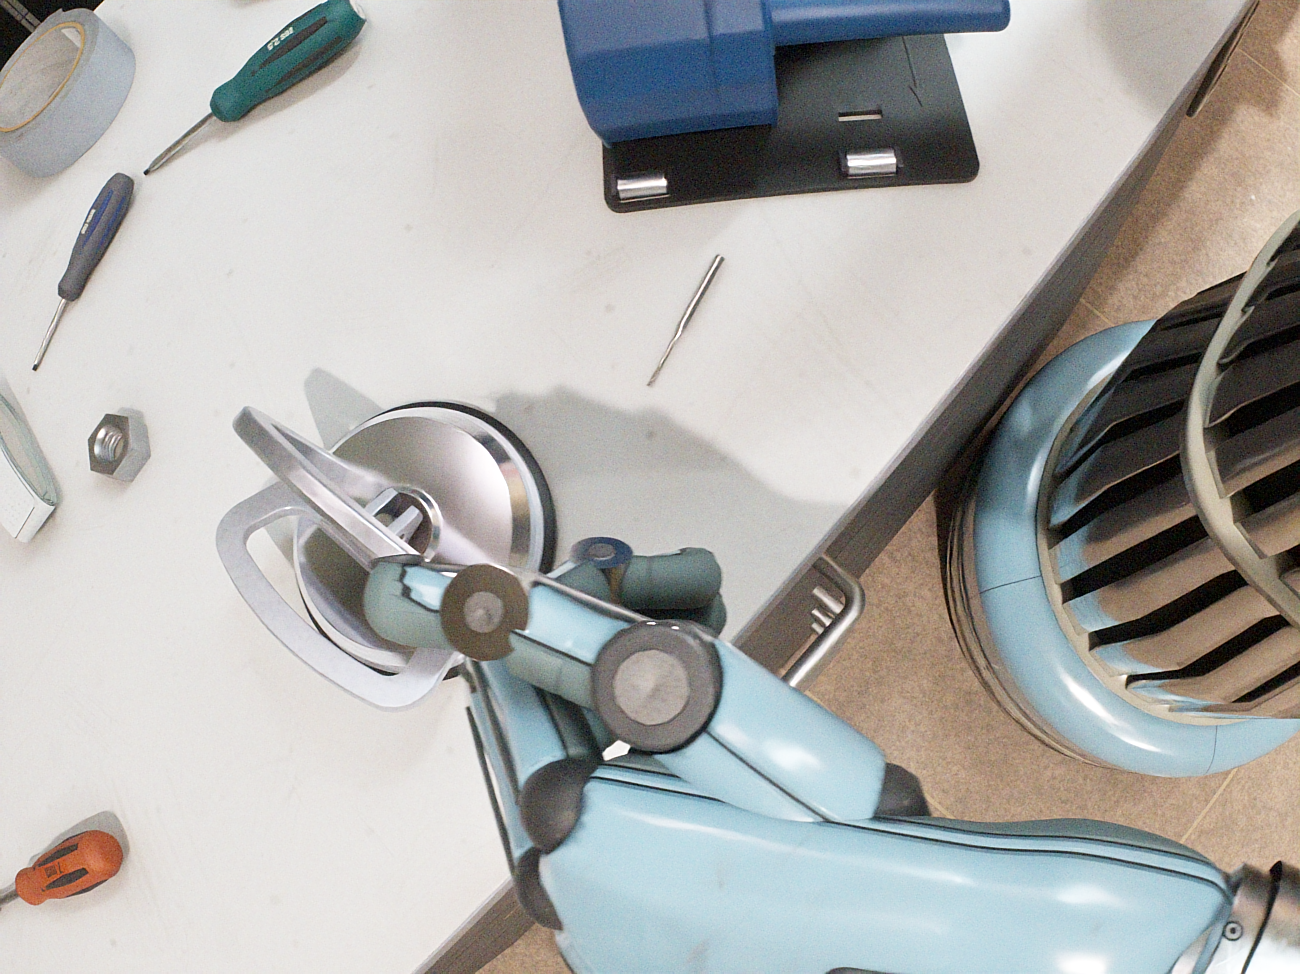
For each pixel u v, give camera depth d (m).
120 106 0.477
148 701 0.389
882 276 0.373
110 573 0.406
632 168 0.398
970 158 0.374
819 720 0.157
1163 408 0.562
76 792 0.386
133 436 0.404
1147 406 0.570
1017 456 0.826
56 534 0.418
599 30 0.316
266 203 0.435
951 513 1.058
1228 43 0.515
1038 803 0.970
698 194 0.390
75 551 0.413
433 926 0.347
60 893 0.355
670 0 0.308
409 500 0.356
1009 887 0.132
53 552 0.416
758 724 0.153
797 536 0.357
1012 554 0.808
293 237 0.427
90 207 0.435
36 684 0.403
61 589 0.411
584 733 0.172
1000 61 0.387
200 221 0.442
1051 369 0.849
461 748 0.361
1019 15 0.391
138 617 0.399
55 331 0.447
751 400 0.371
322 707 0.374
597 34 0.317
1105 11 0.385
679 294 0.386
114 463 0.400
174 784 0.378
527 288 0.398
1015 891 0.131
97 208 0.432
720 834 0.145
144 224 0.450
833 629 0.477
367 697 0.315
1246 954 0.115
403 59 0.441
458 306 0.402
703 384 0.376
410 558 0.181
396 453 0.366
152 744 0.384
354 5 0.422
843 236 0.380
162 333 0.430
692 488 0.368
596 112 0.345
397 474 0.364
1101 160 0.369
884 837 0.142
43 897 0.359
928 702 1.018
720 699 0.159
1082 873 0.130
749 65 0.323
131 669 0.394
